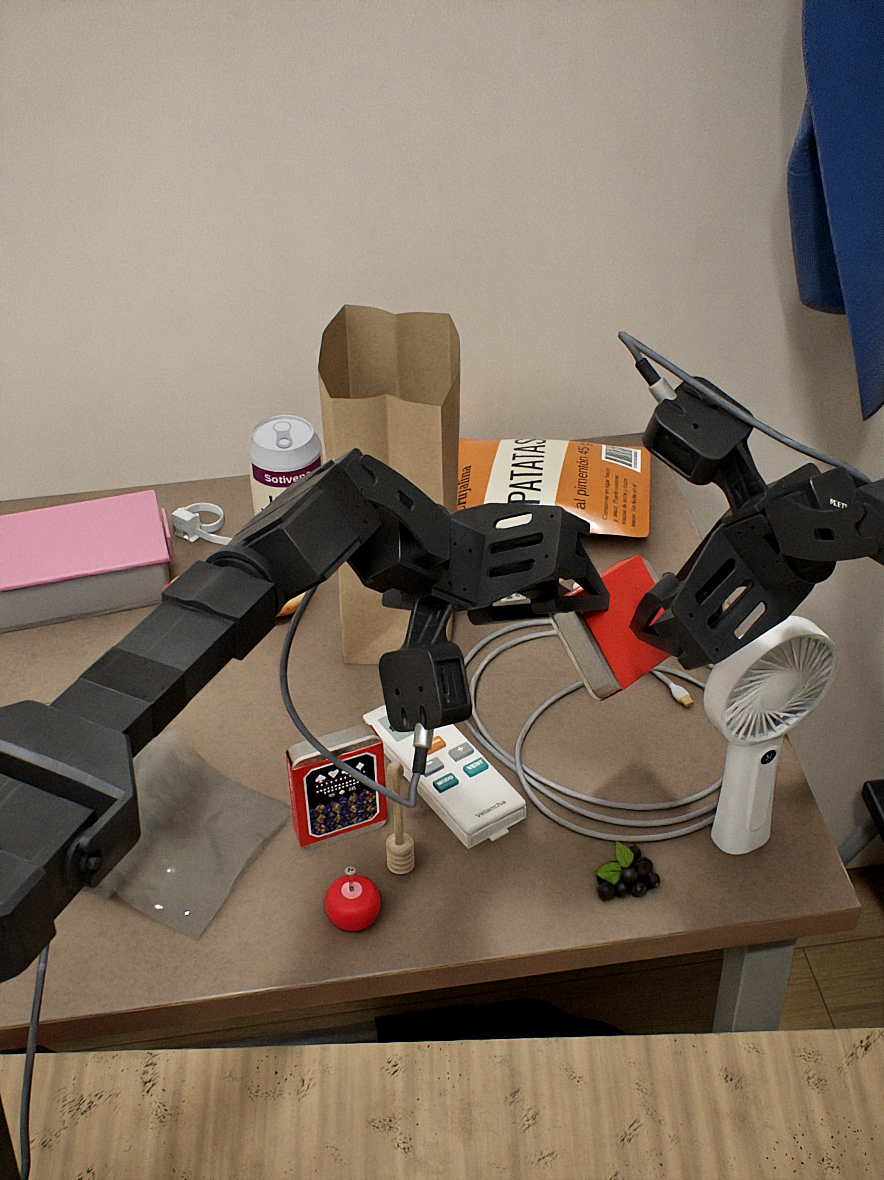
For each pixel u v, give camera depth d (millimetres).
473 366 1553
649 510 1540
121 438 1545
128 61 1312
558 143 1416
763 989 1294
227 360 1507
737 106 1420
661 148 1435
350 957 1164
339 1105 1065
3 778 693
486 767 1268
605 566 1480
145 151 1363
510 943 1170
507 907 1194
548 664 1386
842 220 1344
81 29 1289
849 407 1656
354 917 1165
